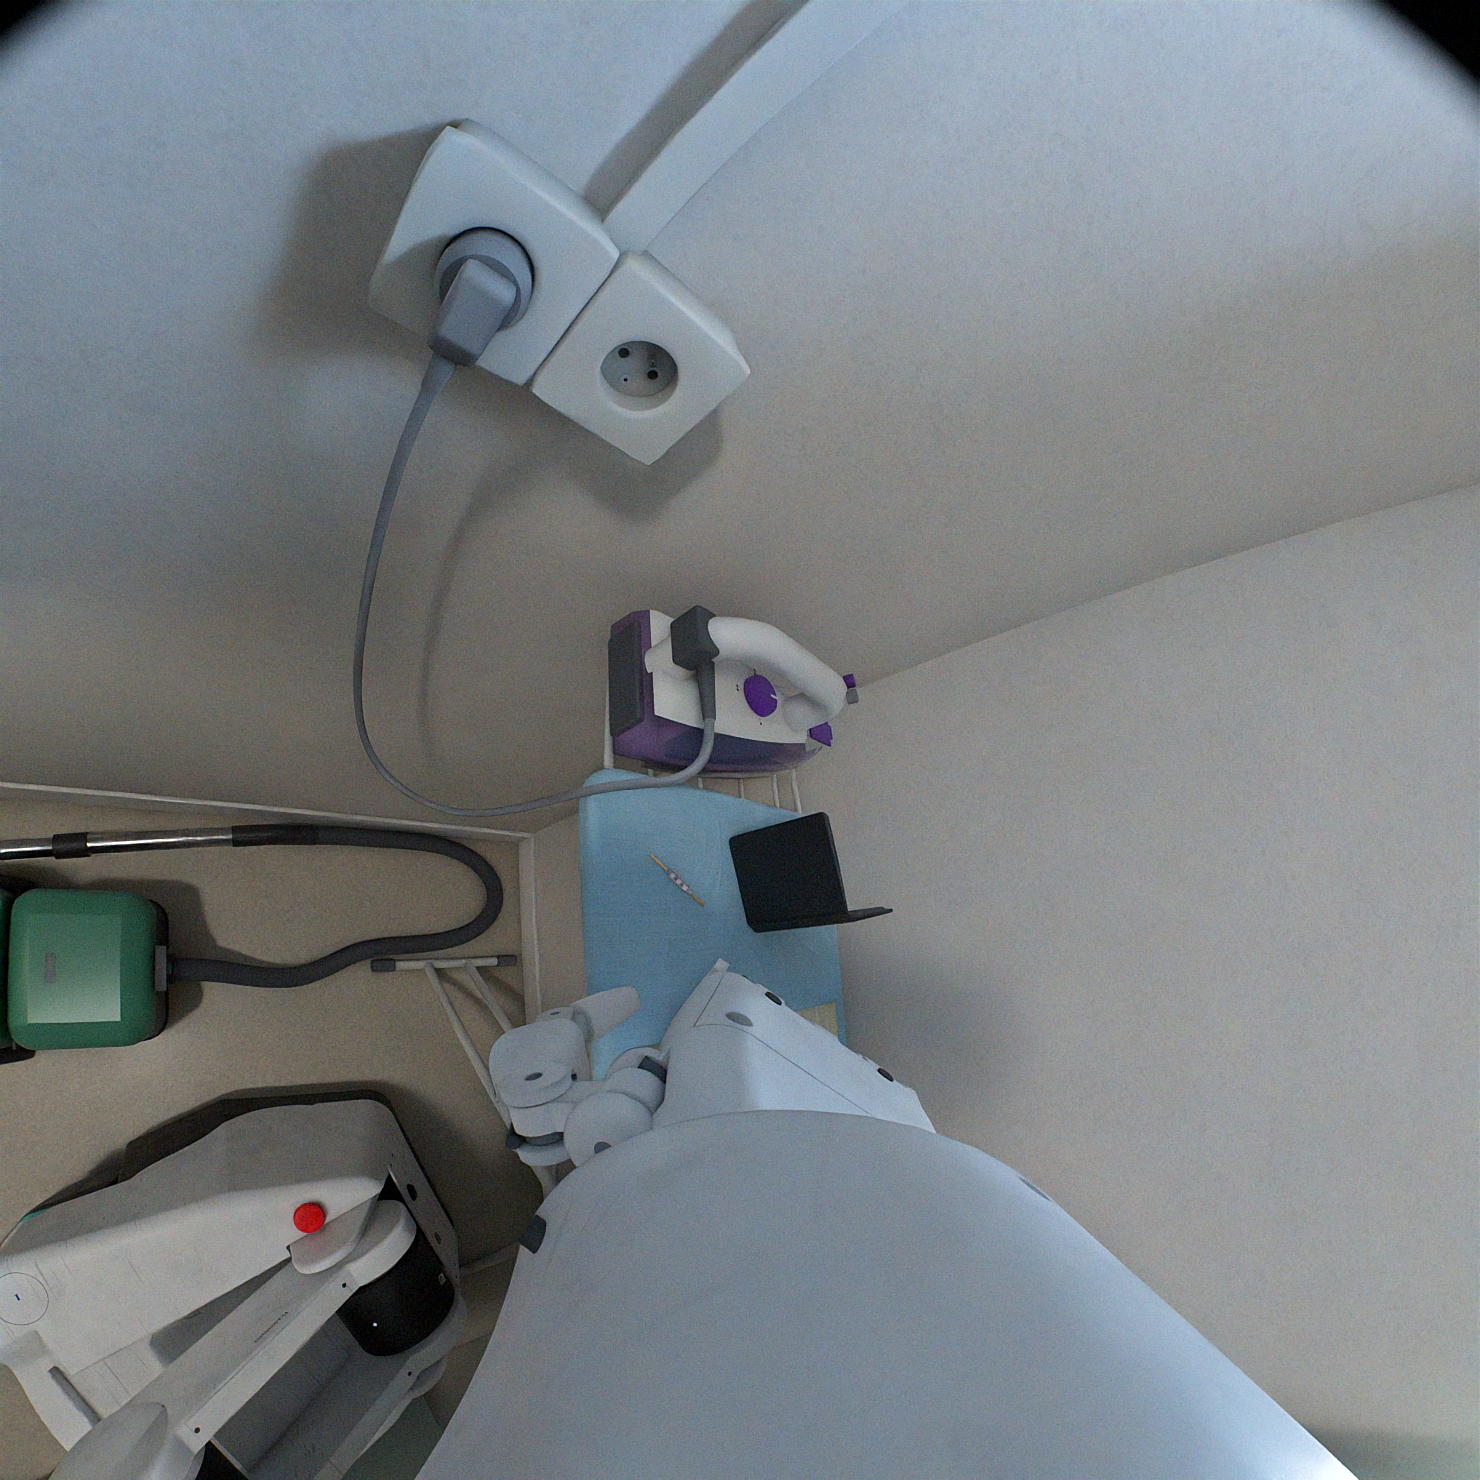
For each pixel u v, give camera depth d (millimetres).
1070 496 300
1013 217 130
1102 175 103
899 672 579
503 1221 1046
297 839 840
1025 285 161
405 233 111
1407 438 165
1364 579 251
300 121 73
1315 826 297
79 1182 494
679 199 128
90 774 526
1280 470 230
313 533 283
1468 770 208
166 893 691
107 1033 484
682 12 65
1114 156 94
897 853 578
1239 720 338
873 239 150
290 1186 521
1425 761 232
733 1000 119
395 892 1011
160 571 266
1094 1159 407
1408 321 102
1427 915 232
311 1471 329
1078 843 441
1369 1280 221
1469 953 207
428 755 696
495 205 109
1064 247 138
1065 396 220
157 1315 360
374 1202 584
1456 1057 207
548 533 334
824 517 339
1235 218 99
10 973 401
